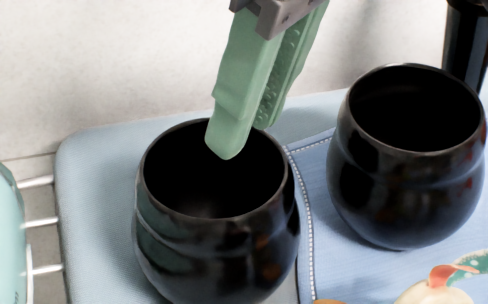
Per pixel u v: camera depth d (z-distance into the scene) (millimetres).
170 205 575
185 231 485
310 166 630
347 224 572
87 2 617
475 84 605
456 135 592
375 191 534
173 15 640
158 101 689
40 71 646
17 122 672
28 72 645
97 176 627
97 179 625
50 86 657
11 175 589
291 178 508
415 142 616
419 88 582
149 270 520
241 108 412
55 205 641
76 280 567
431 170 517
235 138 434
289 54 419
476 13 559
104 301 553
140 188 500
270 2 334
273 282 520
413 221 538
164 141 530
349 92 549
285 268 524
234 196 584
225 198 585
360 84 561
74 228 595
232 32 387
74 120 683
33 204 731
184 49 662
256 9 367
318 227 591
